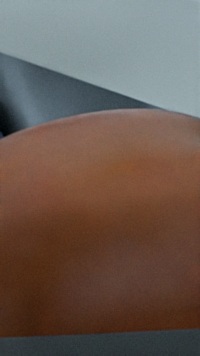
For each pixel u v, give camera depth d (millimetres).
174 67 339
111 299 83
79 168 91
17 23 286
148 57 328
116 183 89
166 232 87
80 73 316
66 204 87
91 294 82
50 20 292
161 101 349
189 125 105
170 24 322
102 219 86
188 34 330
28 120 657
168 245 86
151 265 85
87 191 88
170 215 88
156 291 84
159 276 85
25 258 83
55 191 88
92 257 84
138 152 94
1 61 711
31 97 661
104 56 316
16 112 674
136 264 84
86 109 598
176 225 88
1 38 287
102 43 311
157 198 89
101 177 90
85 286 82
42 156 93
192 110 363
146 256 85
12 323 81
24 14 285
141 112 106
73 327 81
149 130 100
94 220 86
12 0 278
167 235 87
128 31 314
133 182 90
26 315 81
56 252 83
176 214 89
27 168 91
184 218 89
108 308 82
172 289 85
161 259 86
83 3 294
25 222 85
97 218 86
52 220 85
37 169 91
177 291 85
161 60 333
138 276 84
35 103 654
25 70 676
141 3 307
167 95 348
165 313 84
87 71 317
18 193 88
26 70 675
